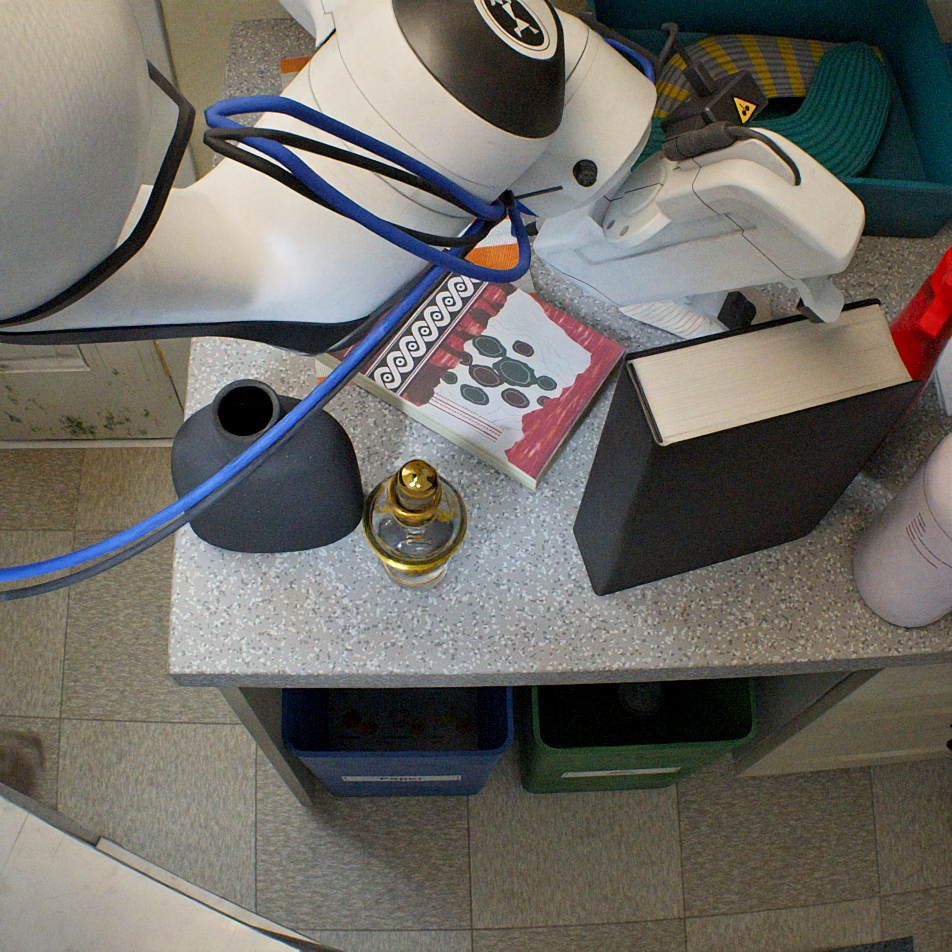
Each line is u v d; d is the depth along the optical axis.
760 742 1.404
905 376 0.637
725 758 1.682
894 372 0.636
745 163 0.505
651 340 0.912
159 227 0.417
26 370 1.634
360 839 1.610
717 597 0.826
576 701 1.708
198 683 0.810
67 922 0.689
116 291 0.373
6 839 0.709
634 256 0.618
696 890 1.597
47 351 1.589
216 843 1.594
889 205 0.915
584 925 1.571
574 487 0.857
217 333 0.465
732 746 1.327
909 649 0.814
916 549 0.728
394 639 0.803
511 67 0.421
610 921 1.574
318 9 0.456
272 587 0.814
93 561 1.764
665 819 1.641
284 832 1.608
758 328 0.641
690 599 0.824
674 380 0.626
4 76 0.229
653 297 0.650
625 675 0.817
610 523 0.733
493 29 0.420
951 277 0.638
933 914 1.583
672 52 1.042
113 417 1.774
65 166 0.255
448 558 0.754
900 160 1.004
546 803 1.645
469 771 1.412
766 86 0.999
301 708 1.401
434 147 0.427
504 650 0.803
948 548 0.698
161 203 0.318
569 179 0.534
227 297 0.443
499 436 0.841
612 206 0.607
